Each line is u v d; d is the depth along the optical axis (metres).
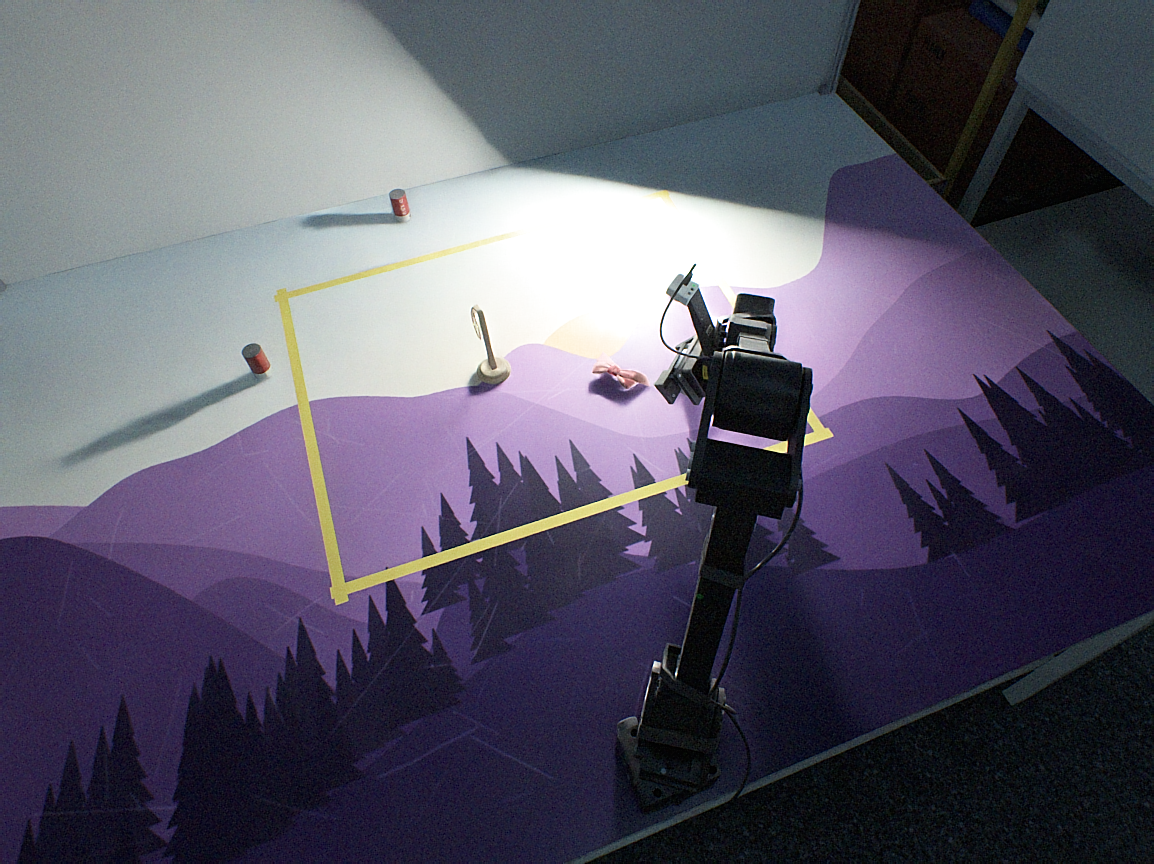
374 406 1.273
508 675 1.008
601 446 1.219
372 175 1.554
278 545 1.125
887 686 0.992
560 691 0.995
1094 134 1.878
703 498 0.591
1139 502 1.145
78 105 1.260
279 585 1.088
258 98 1.355
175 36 1.232
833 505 1.150
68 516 1.159
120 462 1.215
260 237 1.526
